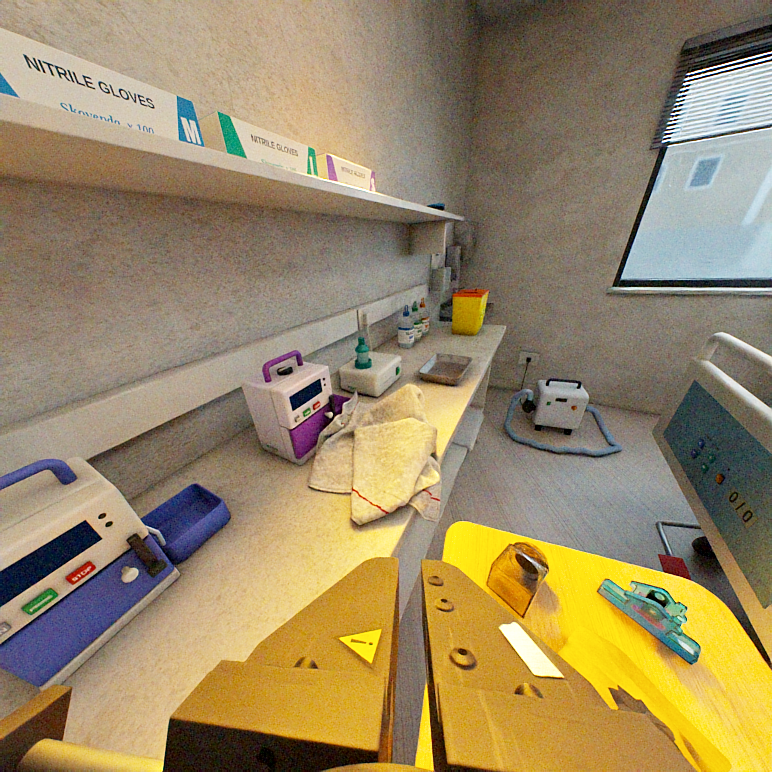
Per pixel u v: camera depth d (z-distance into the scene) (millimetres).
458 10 1431
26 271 398
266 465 634
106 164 341
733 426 804
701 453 908
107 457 522
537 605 397
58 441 426
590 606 392
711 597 393
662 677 325
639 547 1276
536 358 2444
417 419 658
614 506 1477
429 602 85
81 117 266
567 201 1919
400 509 505
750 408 763
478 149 2035
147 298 527
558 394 1903
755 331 1749
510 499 1556
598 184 1809
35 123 244
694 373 1041
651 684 315
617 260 1924
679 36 1433
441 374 1021
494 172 2047
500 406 2447
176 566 434
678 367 2012
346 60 841
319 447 663
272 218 727
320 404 640
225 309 665
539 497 1557
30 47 267
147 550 360
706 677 323
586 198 1866
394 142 1156
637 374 2153
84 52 404
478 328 1466
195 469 636
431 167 1522
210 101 554
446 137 1621
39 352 423
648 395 2177
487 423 2228
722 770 264
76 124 264
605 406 2348
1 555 258
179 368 581
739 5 1319
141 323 527
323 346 940
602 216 1865
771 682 316
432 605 84
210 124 430
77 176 378
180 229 552
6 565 262
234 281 671
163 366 574
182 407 577
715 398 903
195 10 505
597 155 1756
